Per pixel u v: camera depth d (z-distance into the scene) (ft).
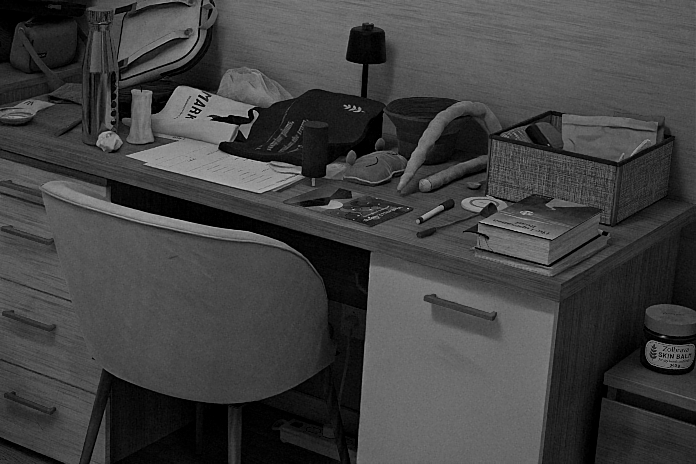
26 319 11.790
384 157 10.925
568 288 9.276
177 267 9.670
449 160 11.426
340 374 12.924
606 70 10.943
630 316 10.378
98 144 11.165
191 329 9.903
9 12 13.448
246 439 12.788
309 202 10.302
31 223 11.617
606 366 10.226
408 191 10.683
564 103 11.186
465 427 9.885
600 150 10.706
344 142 11.252
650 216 10.446
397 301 9.939
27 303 11.853
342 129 11.289
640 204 10.504
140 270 9.818
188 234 9.524
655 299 10.691
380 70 11.982
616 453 9.995
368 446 10.357
